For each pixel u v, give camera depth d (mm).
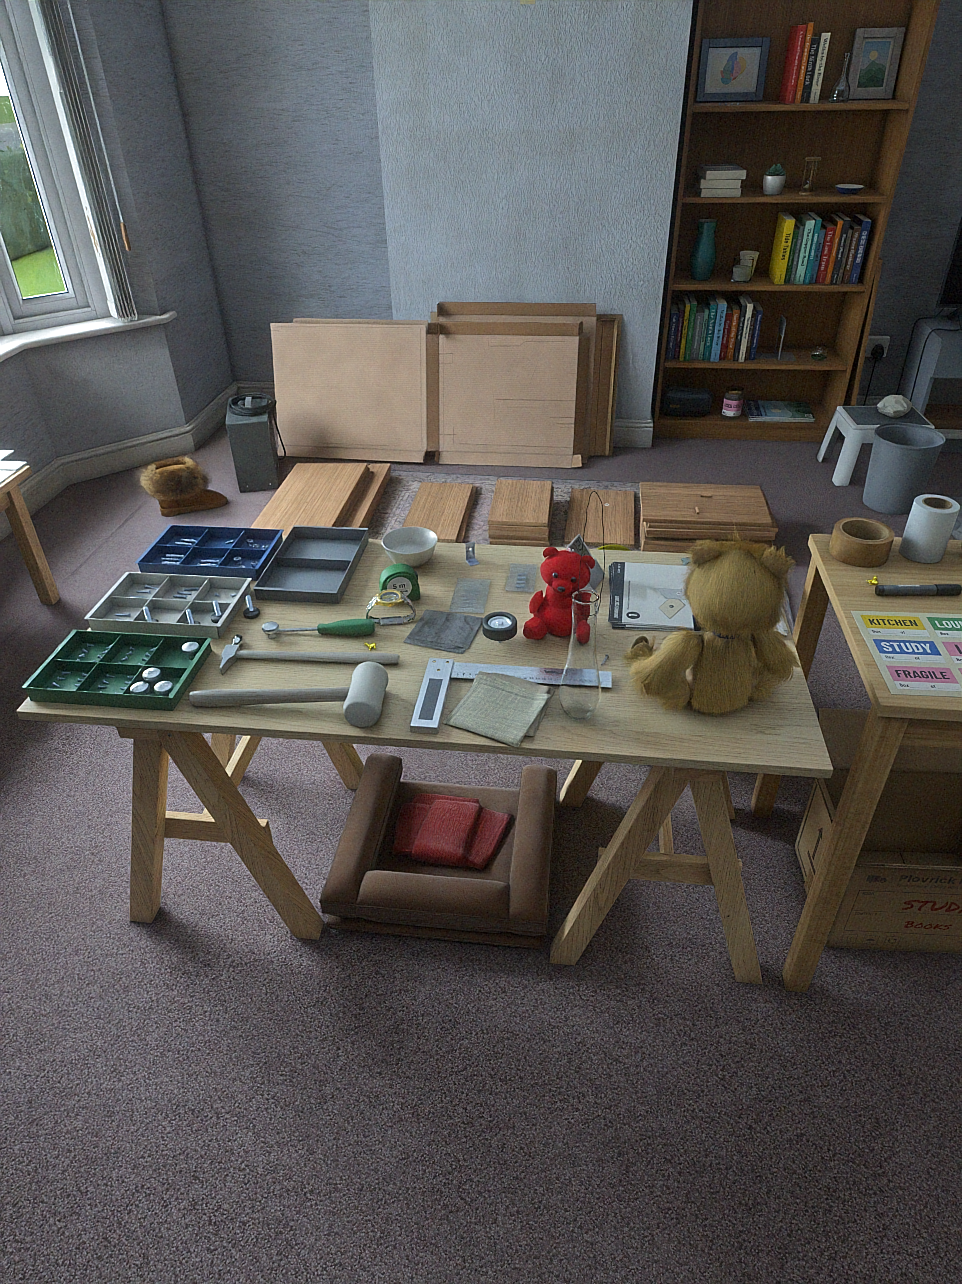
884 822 1783
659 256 3264
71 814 1980
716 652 1197
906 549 1467
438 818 1865
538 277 3364
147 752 1422
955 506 1416
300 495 3134
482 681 1325
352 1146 1369
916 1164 1331
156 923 1728
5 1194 1321
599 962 1635
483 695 1299
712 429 3745
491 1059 1483
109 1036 1531
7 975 1636
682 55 2884
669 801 1336
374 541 1729
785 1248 1242
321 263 3805
